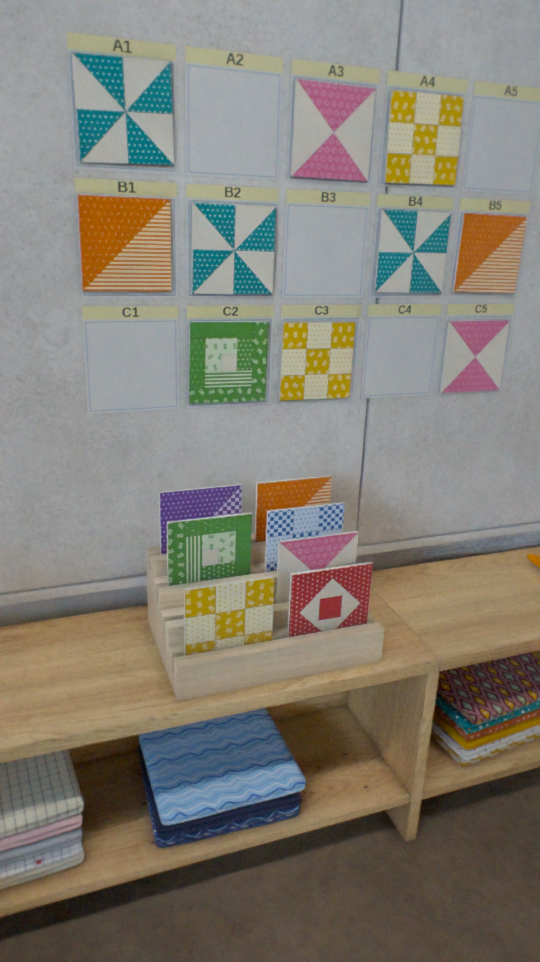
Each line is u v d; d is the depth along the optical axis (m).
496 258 1.458
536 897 1.360
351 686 1.247
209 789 1.315
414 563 1.738
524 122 1.384
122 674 1.222
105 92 1.113
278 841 1.460
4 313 1.177
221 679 1.175
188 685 1.155
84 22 1.078
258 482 1.320
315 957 1.234
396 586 1.551
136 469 1.351
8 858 1.172
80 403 1.271
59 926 1.270
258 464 1.438
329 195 1.299
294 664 1.218
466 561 1.678
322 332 1.380
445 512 1.650
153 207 1.195
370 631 1.253
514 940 1.276
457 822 1.523
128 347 1.266
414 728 1.392
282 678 1.219
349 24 1.211
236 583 1.154
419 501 1.613
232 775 1.349
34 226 1.149
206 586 1.138
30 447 1.267
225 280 1.279
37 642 1.302
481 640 1.362
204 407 1.354
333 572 1.215
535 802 1.584
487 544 1.801
